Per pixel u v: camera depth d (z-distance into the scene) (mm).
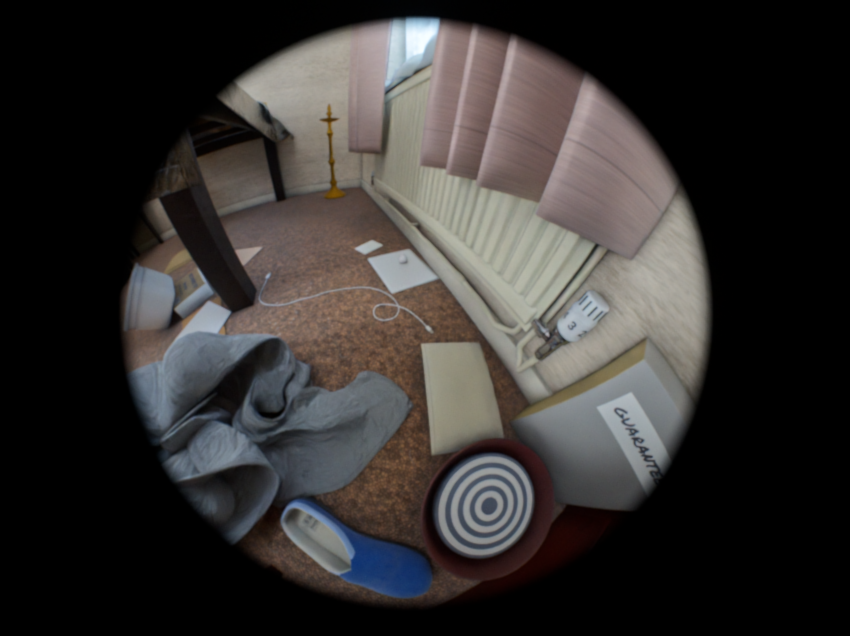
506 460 242
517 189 148
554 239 214
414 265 670
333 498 213
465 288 518
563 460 208
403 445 297
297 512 173
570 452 196
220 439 155
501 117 94
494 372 421
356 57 338
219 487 102
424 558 148
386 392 360
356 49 307
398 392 364
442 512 185
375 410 330
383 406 339
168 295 302
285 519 143
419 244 720
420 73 288
